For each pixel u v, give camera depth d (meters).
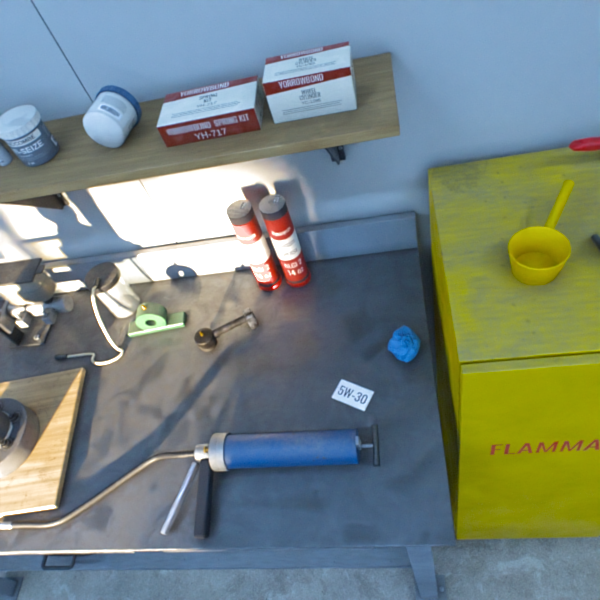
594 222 0.880
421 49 0.874
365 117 0.789
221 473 1.011
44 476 1.077
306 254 1.252
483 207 0.954
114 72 0.924
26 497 1.058
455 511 1.434
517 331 0.798
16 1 0.832
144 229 1.240
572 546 1.592
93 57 0.903
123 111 0.858
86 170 0.877
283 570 1.736
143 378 1.183
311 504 0.939
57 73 0.929
